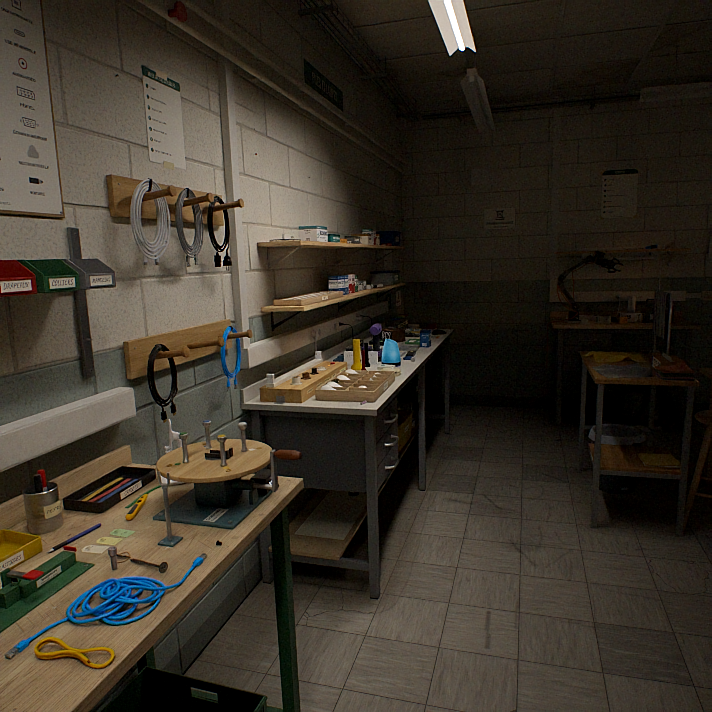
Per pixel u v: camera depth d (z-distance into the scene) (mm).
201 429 2176
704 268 4928
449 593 2538
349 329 3991
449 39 2789
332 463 2501
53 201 1459
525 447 4432
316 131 3294
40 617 984
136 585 1019
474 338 5607
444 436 4774
